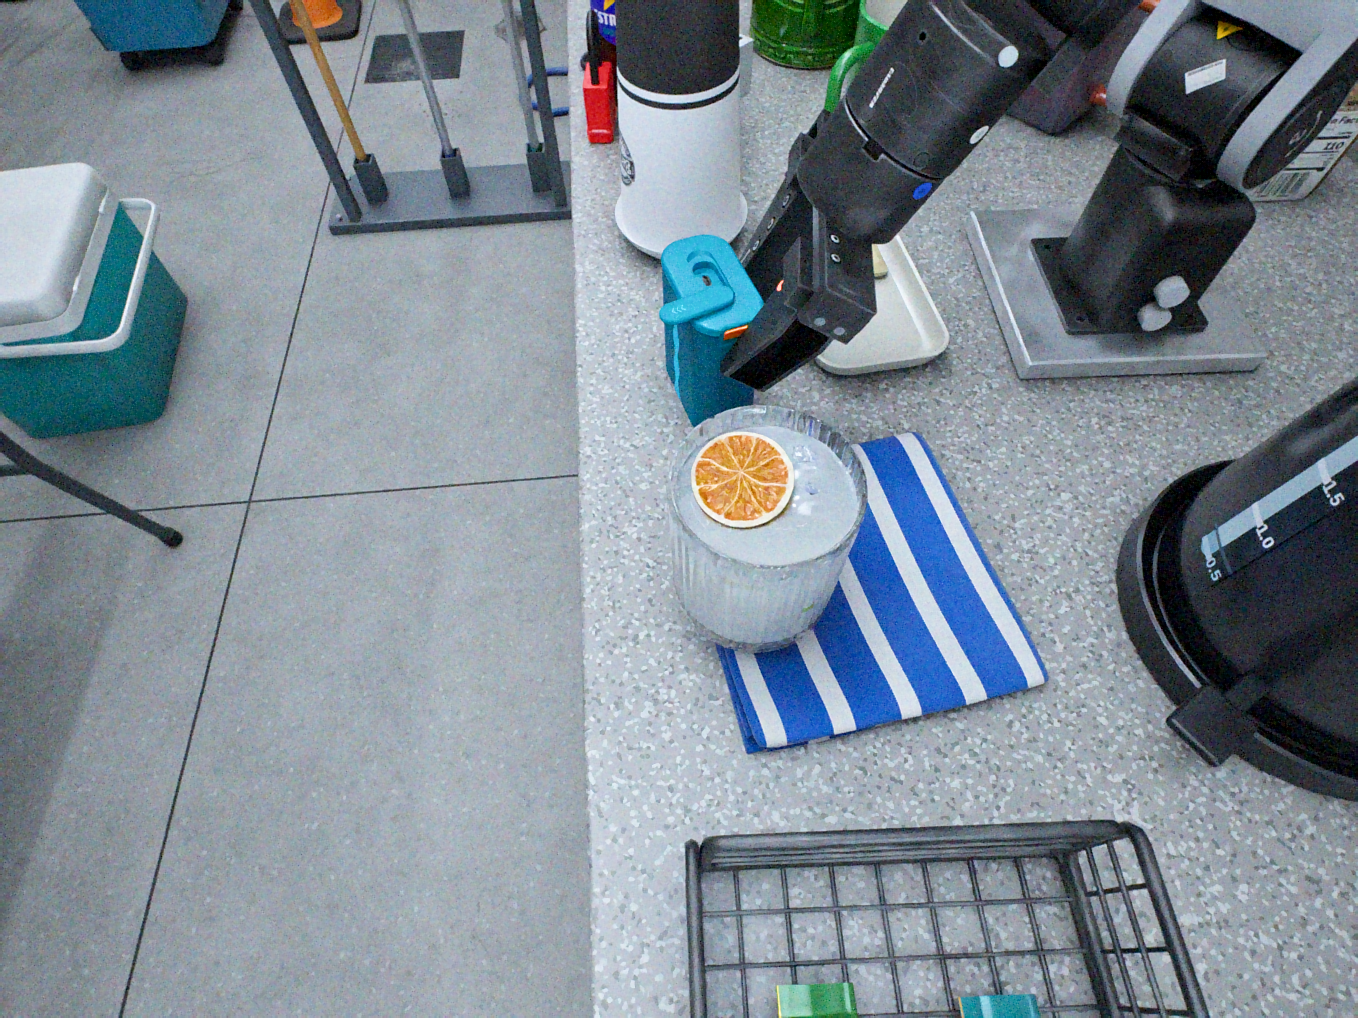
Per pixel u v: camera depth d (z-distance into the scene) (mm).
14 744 1271
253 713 1293
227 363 1726
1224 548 333
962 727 360
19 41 2509
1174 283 432
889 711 351
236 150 2165
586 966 1090
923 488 419
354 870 1161
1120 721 360
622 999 304
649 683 373
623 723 363
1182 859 328
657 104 437
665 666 378
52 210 1457
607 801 344
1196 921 316
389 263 1899
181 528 1493
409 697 1304
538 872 1156
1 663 1348
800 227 395
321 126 1741
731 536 302
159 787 1231
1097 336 471
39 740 1274
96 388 1525
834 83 536
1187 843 332
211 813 1208
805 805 342
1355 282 516
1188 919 316
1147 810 339
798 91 651
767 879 326
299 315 1805
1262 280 519
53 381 1489
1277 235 543
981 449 446
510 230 1960
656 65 419
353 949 1105
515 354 1728
